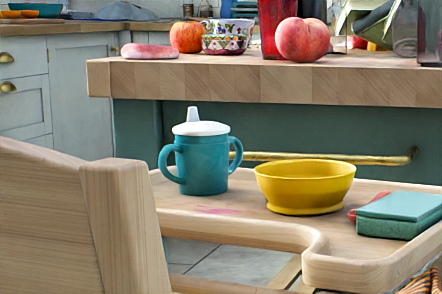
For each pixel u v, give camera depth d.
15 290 0.549
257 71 1.397
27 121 3.415
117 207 0.489
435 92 1.374
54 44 3.578
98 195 0.491
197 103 1.483
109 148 4.111
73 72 3.754
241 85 1.404
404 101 1.382
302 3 1.604
